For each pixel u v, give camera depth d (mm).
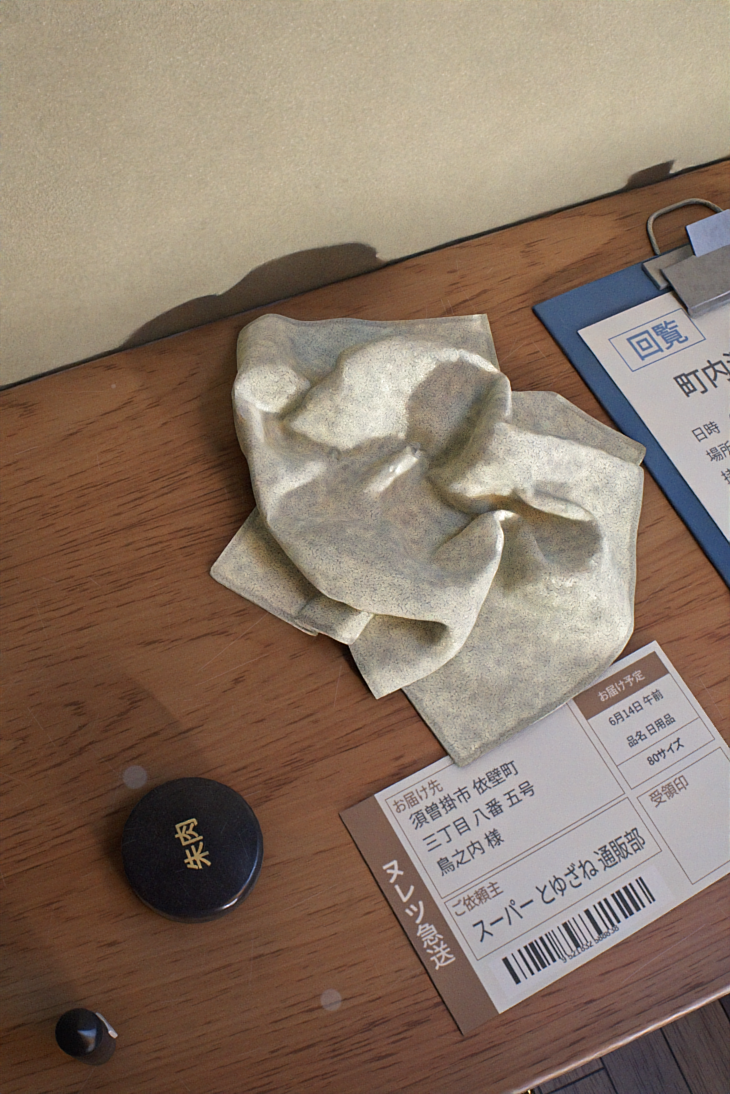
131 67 506
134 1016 495
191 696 565
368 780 543
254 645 577
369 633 570
